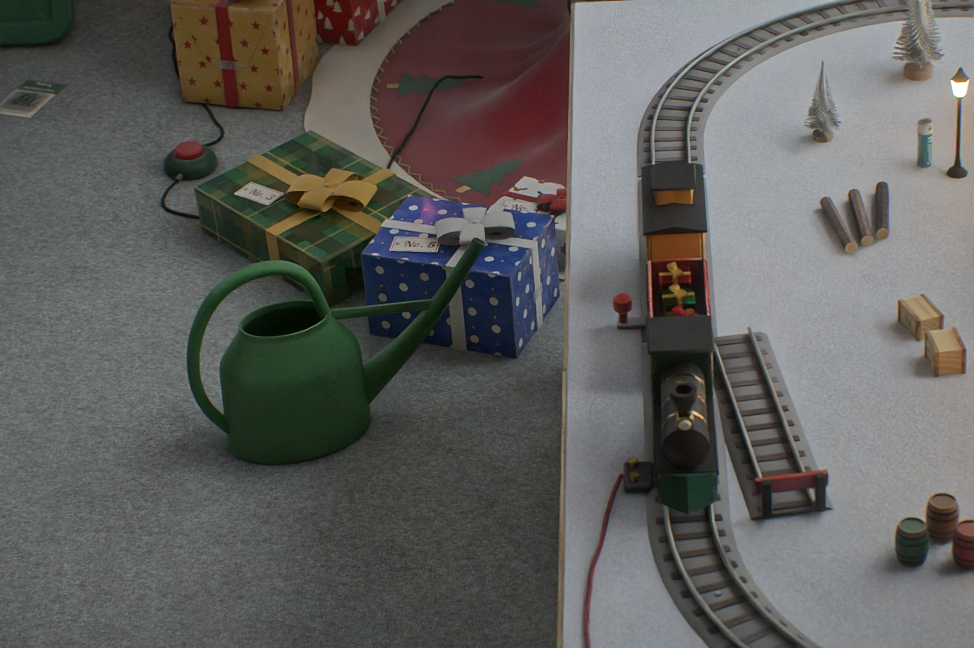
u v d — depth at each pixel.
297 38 3.722
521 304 3.091
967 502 2.046
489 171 3.493
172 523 2.873
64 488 2.946
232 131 3.663
